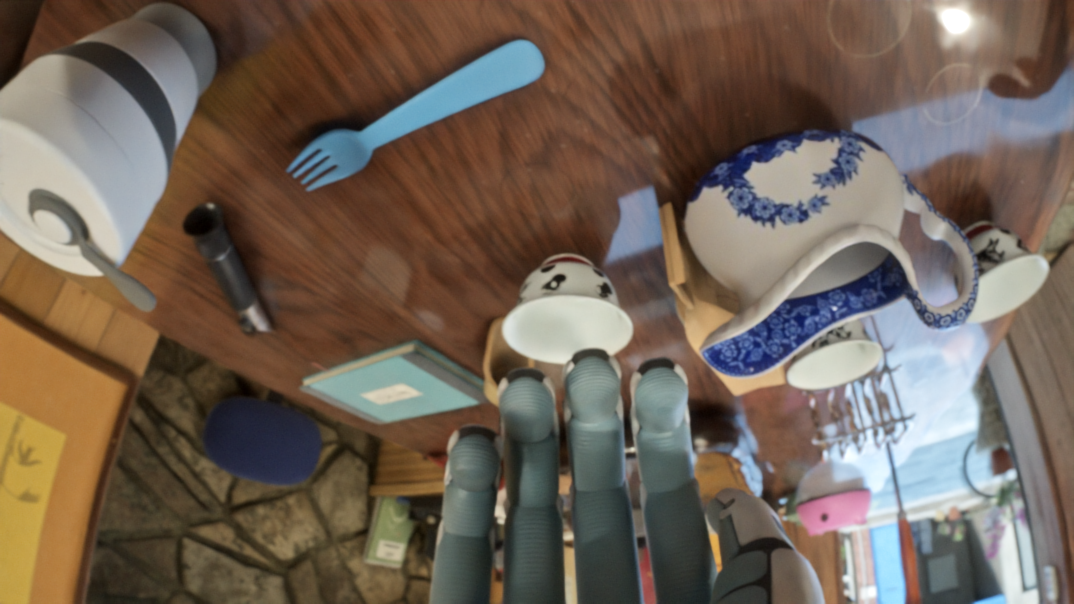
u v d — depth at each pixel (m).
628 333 0.305
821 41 0.171
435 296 0.368
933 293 0.329
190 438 0.974
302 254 0.323
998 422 1.846
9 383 0.437
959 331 0.379
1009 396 1.574
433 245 0.315
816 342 0.325
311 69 0.196
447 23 0.181
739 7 0.165
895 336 0.394
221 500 0.993
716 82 0.200
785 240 0.188
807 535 1.726
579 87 0.209
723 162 0.216
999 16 0.127
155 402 0.900
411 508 1.302
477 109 0.222
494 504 0.114
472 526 0.111
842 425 0.442
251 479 0.981
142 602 0.725
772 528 0.093
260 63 0.189
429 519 1.491
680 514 0.116
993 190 0.222
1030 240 0.253
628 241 0.305
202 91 0.186
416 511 1.322
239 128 0.223
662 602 0.103
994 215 0.241
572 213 0.286
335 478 1.312
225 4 0.158
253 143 0.233
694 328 0.289
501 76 0.198
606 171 0.255
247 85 0.199
